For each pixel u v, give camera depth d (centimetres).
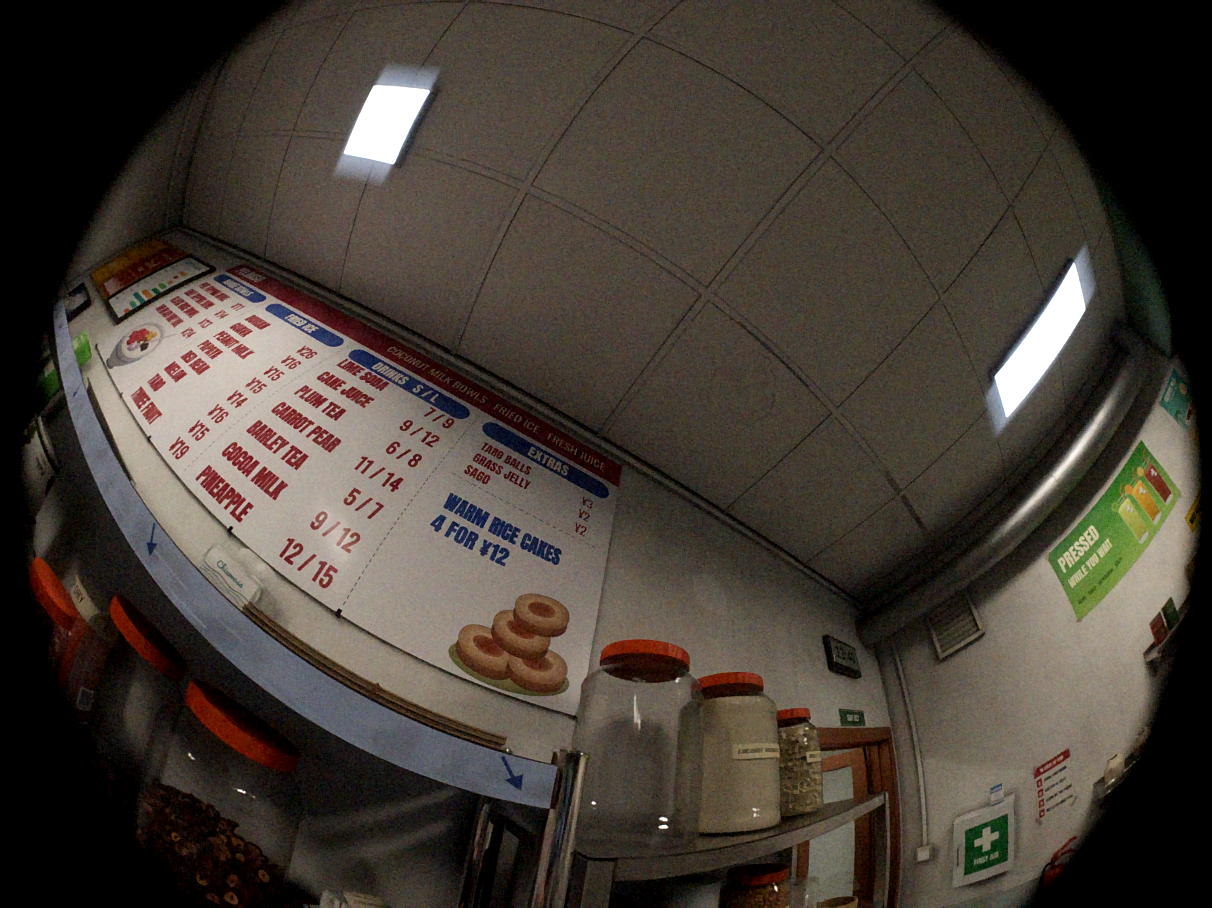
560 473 98.2
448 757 20.4
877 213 55.5
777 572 135.5
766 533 144.3
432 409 85.1
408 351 93.5
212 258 52.4
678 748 49.1
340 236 74.0
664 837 29.8
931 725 92.7
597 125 54.9
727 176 61.1
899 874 43.8
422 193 67.8
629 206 71.2
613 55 37.7
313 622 40.4
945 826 46.9
